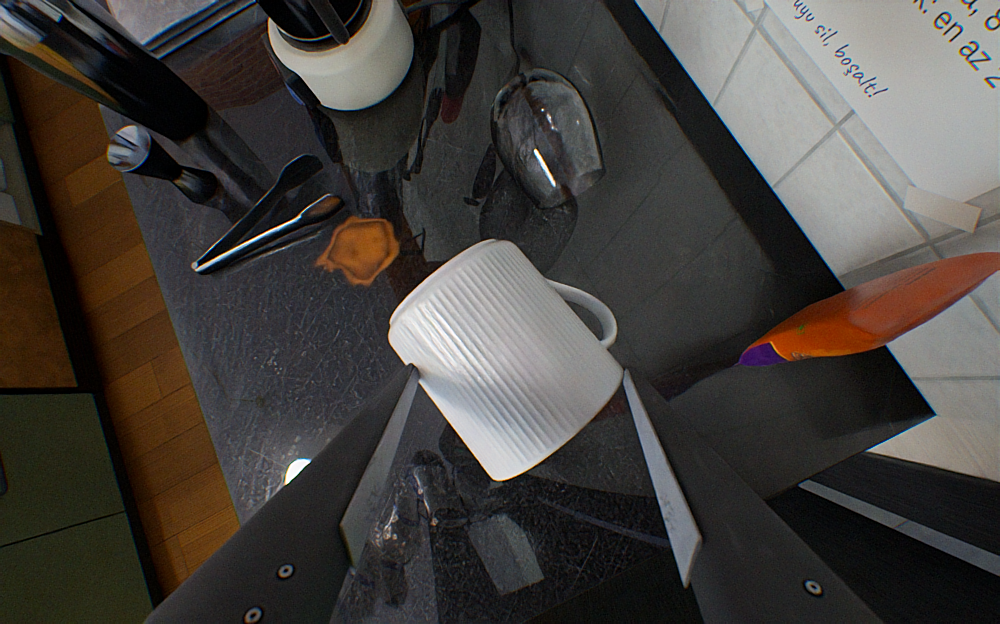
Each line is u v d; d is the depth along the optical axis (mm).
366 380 429
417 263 441
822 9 271
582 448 389
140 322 1524
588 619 624
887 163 283
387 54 436
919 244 291
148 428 1452
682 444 142
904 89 250
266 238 450
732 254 398
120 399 1485
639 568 694
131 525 1365
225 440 440
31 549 1065
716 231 403
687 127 424
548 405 173
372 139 472
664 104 431
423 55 480
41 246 1496
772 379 376
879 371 365
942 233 273
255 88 506
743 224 401
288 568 101
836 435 362
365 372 430
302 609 97
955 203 255
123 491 1393
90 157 1676
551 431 172
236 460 434
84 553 1159
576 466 387
